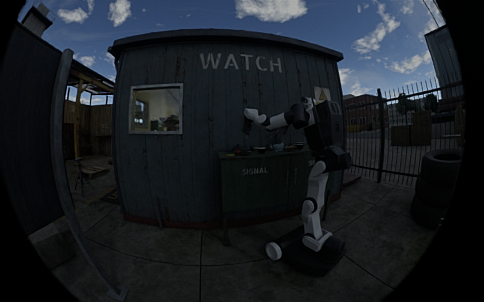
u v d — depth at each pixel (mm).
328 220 1337
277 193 1288
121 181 1422
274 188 1288
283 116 981
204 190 1572
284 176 1310
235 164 1259
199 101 1647
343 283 346
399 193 1055
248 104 1719
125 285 380
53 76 327
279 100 1777
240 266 872
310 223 892
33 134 205
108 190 2096
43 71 246
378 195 1373
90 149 5220
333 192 1803
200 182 1574
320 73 1916
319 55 1942
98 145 5333
